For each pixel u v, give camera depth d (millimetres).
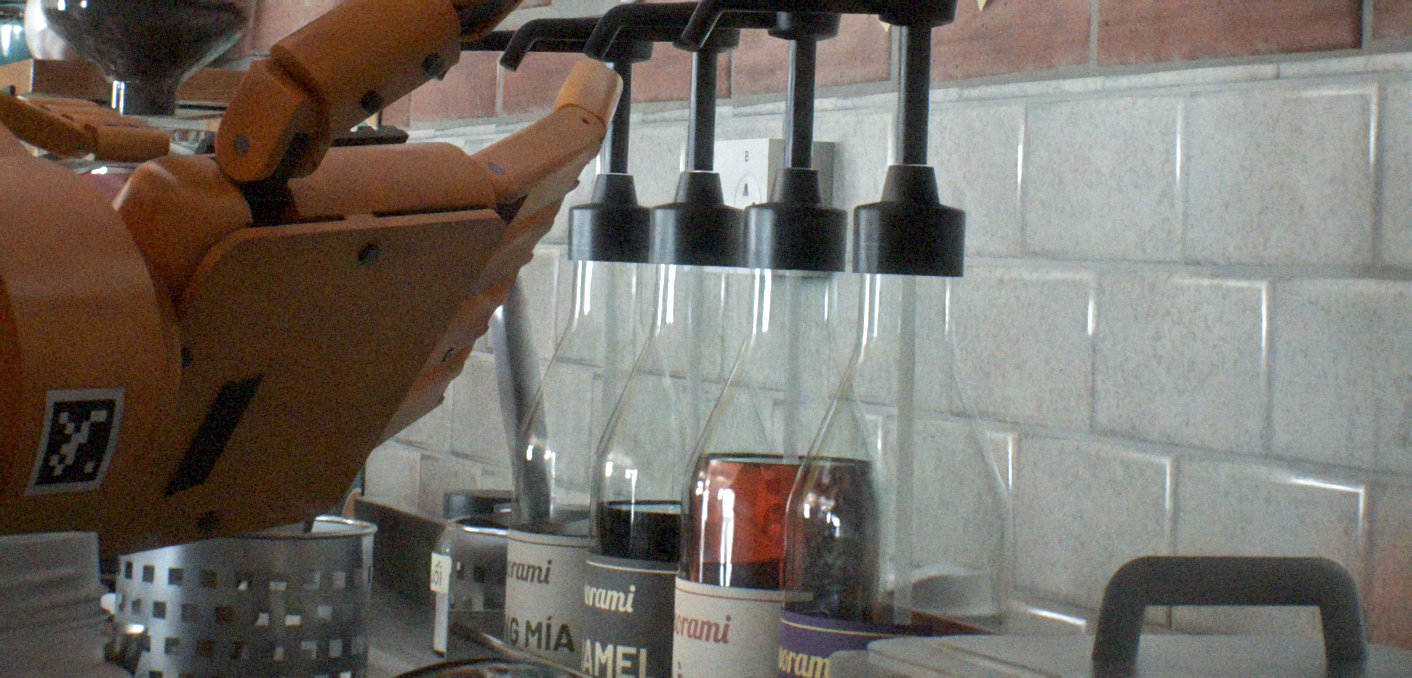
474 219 631
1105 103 1501
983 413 1596
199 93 2915
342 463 658
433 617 2285
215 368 601
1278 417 1343
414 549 2399
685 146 2003
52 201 562
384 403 654
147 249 585
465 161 648
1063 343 1523
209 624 1397
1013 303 1574
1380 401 1275
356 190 615
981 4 1624
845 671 975
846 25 1785
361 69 588
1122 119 1484
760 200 1777
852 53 1774
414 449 2501
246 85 589
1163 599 941
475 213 634
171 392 580
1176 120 1439
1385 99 1286
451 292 644
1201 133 1417
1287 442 1336
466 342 703
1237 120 1390
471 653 1405
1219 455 1389
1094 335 1499
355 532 1427
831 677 984
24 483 542
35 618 424
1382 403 1274
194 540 637
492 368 2327
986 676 912
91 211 567
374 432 659
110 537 614
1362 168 1299
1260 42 1376
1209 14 1417
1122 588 937
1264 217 1365
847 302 1756
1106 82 1500
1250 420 1364
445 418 2424
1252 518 1357
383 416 657
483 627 1407
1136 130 1472
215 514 634
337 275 610
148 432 562
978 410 1601
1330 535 1302
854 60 1771
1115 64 1498
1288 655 969
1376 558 1271
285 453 640
